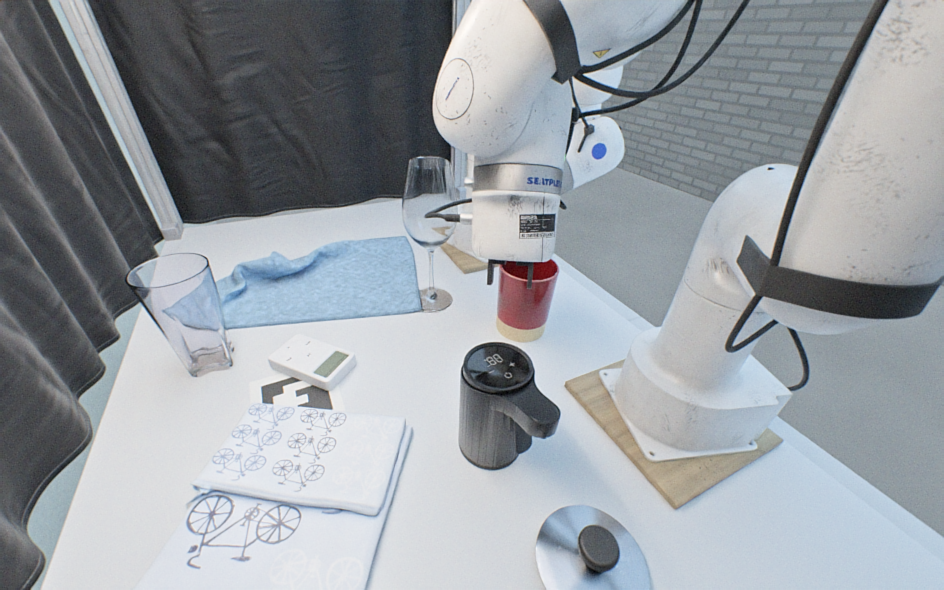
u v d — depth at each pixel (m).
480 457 0.382
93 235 0.530
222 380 0.480
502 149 0.283
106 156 0.618
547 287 0.504
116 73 0.656
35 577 0.302
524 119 0.267
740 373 0.399
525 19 0.219
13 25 0.483
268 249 0.766
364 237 0.824
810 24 2.464
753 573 0.323
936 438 1.361
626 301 2.014
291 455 0.385
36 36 0.515
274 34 0.746
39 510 0.528
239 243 0.783
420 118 0.946
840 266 0.198
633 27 0.239
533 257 0.321
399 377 0.493
